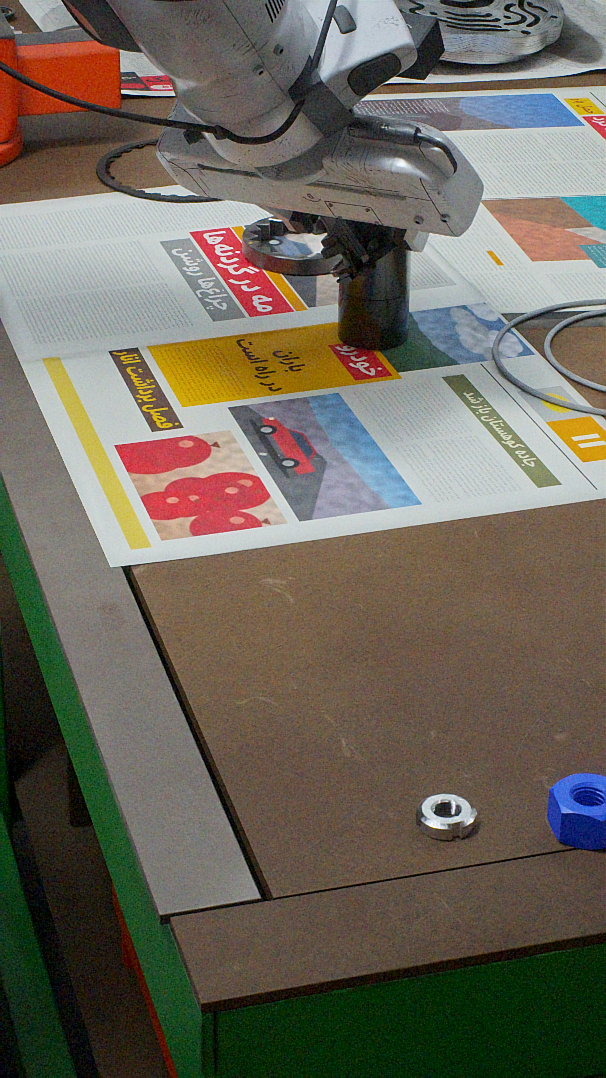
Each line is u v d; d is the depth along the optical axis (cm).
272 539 125.6
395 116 186.6
